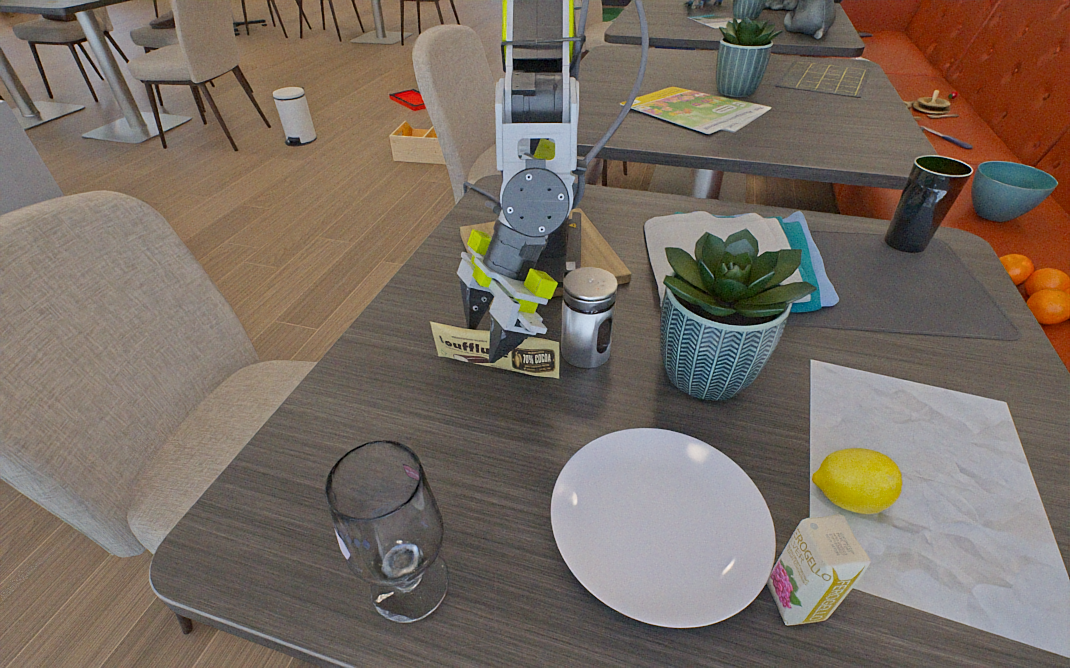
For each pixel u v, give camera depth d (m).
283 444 0.599
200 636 1.161
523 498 0.544
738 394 0.646
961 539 0.505
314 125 3.472
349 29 5.538
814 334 0.726
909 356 0.692
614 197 1.033
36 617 1.195
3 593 1.236
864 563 0.384
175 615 1.195
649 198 1.028
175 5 2.665
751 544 0.491
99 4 2.719
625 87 1.541
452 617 0.458
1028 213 1.575
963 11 2.645
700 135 1.262
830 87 1.509
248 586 0.480
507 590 0.475
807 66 1.667
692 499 0.532
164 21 3.470
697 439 0.572
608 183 2.785
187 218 2.562
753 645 0.439
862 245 0.889
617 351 0.706
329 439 0.603
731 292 0.549
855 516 0.524
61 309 0.820
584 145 1.233
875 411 0.623
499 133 0.517
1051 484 0.548
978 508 0.528
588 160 0.541
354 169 2.956
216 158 3.093
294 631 0.452
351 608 0.465
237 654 1.134
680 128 1.297
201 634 1.164
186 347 0.999
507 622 0.455
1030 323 0.738
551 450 0.588
